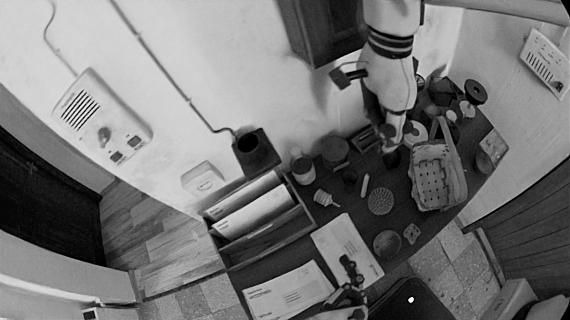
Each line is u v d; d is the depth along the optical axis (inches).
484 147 21.87
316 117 23.46
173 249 62.30
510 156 20.91
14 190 33.55
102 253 66.79
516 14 2.79
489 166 19.22
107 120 11.56
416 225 21.64
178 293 55.35
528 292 6.71
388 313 33.06
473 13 16.01
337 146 24.89
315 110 22.53
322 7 10.58
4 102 27.32
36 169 47.44
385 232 20.37
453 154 15.24
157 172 19.07
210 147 20.02
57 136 52.07
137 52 10.66
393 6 6.60
